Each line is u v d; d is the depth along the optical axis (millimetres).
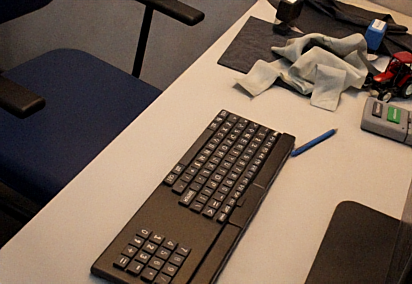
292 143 1221
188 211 1014
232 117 1239
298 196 1128
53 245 917
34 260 889
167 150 1146
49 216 959
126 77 1799
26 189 1433
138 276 890
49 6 2264
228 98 1326
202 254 949
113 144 1125
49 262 892
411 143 1335
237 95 1343
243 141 1185
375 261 1022
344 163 1238
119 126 1614
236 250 992
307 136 1282
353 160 1253
